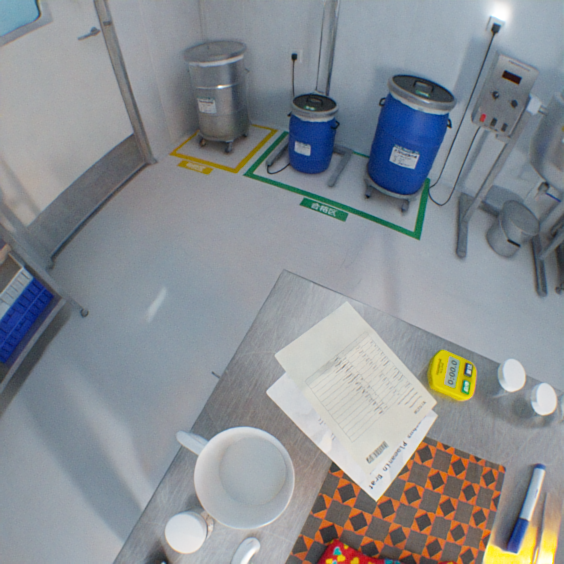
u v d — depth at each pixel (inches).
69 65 44.24
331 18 55.01
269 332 16.96
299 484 12.40
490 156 60.93
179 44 65.41
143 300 53.80
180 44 65.71
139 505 34.18
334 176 71.00
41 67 39.07
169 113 75.31
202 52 60.17
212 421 14.15
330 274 56.89
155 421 41.63
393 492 11.88
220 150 80.92
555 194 56.15
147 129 70.70
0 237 32.56
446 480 11.91
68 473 35.55
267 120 87.85
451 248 60.67
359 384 15.13
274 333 16.93
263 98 81.90
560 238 49.79
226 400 14.78
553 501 10.09
